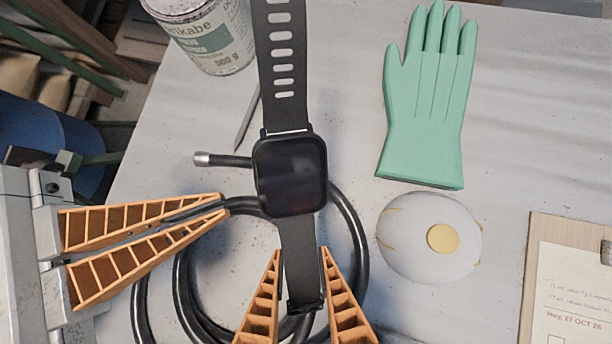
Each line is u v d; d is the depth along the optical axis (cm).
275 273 15.2
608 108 31.5
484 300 29.6
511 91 33.5
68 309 12.4
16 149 56.6
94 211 14.1
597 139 31.1
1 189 13.1
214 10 29.4
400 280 31.2
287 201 14.8
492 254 30.3
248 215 35.4
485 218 31.2
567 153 31.2
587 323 27.4
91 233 13.7
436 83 32.1
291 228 16.0
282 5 10.1
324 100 37.0
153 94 41.3
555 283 28.5
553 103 32.5
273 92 12.2
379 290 31.3
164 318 34.3
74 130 72.0
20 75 104.0
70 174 57.9
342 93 36.8
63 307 12.3
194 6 28.5
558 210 30.2
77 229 14.0
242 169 36.7
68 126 70.8
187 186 37.4
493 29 35.4
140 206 14.7
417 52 33.3
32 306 12.5
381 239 30.7
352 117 35.9
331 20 39.3
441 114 31.3
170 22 29.4
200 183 37.2
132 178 39.0
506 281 29.6
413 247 27.3
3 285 12.0
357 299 29.3
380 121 35.2
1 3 101.3
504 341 28.6
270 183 14.1
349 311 12.7
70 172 60.7
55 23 97.6
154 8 29.3
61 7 95.0
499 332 28.8
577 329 27.4
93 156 66.7
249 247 34.5
